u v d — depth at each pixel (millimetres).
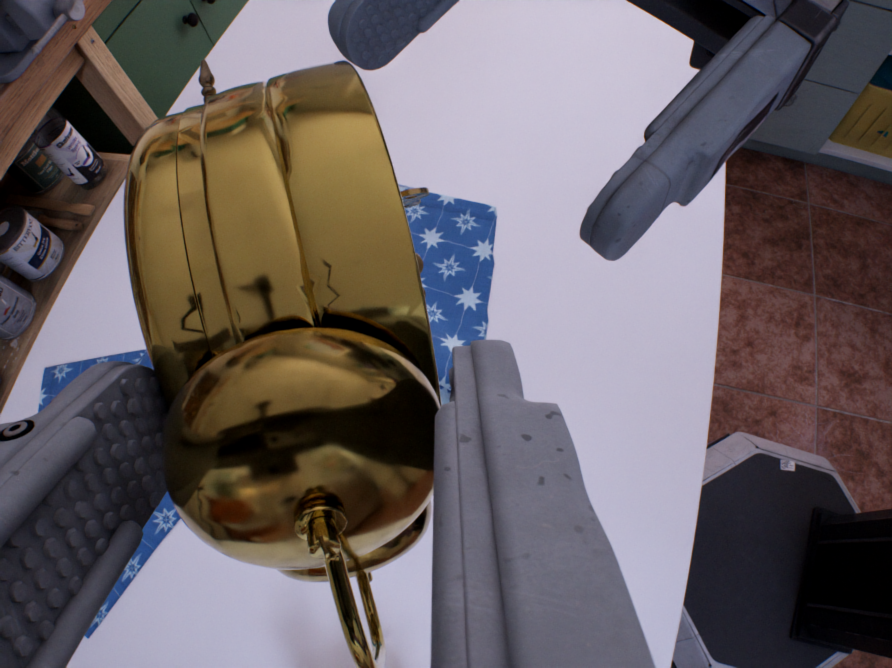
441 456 60
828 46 1022
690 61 215
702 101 109
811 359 1209
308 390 74
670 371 478
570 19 682
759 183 1422
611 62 641
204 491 75
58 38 601
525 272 531
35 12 495
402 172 595
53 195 981
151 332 91
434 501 55
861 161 1303
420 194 142
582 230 124
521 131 605
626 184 111
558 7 695
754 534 848
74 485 69
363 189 93
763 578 817
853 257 1306
